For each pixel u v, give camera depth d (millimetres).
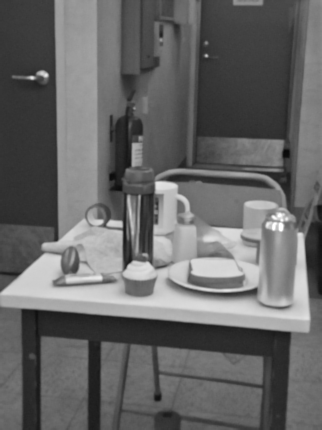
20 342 2930
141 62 3893
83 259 1564
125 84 4016
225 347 1372
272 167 6848
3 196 3619
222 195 2204
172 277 1434
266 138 6775
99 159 3536
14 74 3467
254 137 6791
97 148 3485
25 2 3381
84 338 1416
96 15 3338
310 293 3557
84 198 3548
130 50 3862
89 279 1434
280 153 6784
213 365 2764
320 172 4028
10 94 3493
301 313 1319
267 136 6769
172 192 1776
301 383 2647
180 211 2239
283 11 6500
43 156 3537
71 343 2928
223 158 6883
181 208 2236
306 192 4868
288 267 1316
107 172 3718
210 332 1370
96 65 3389
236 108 6758
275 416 1380
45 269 1524
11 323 3115
